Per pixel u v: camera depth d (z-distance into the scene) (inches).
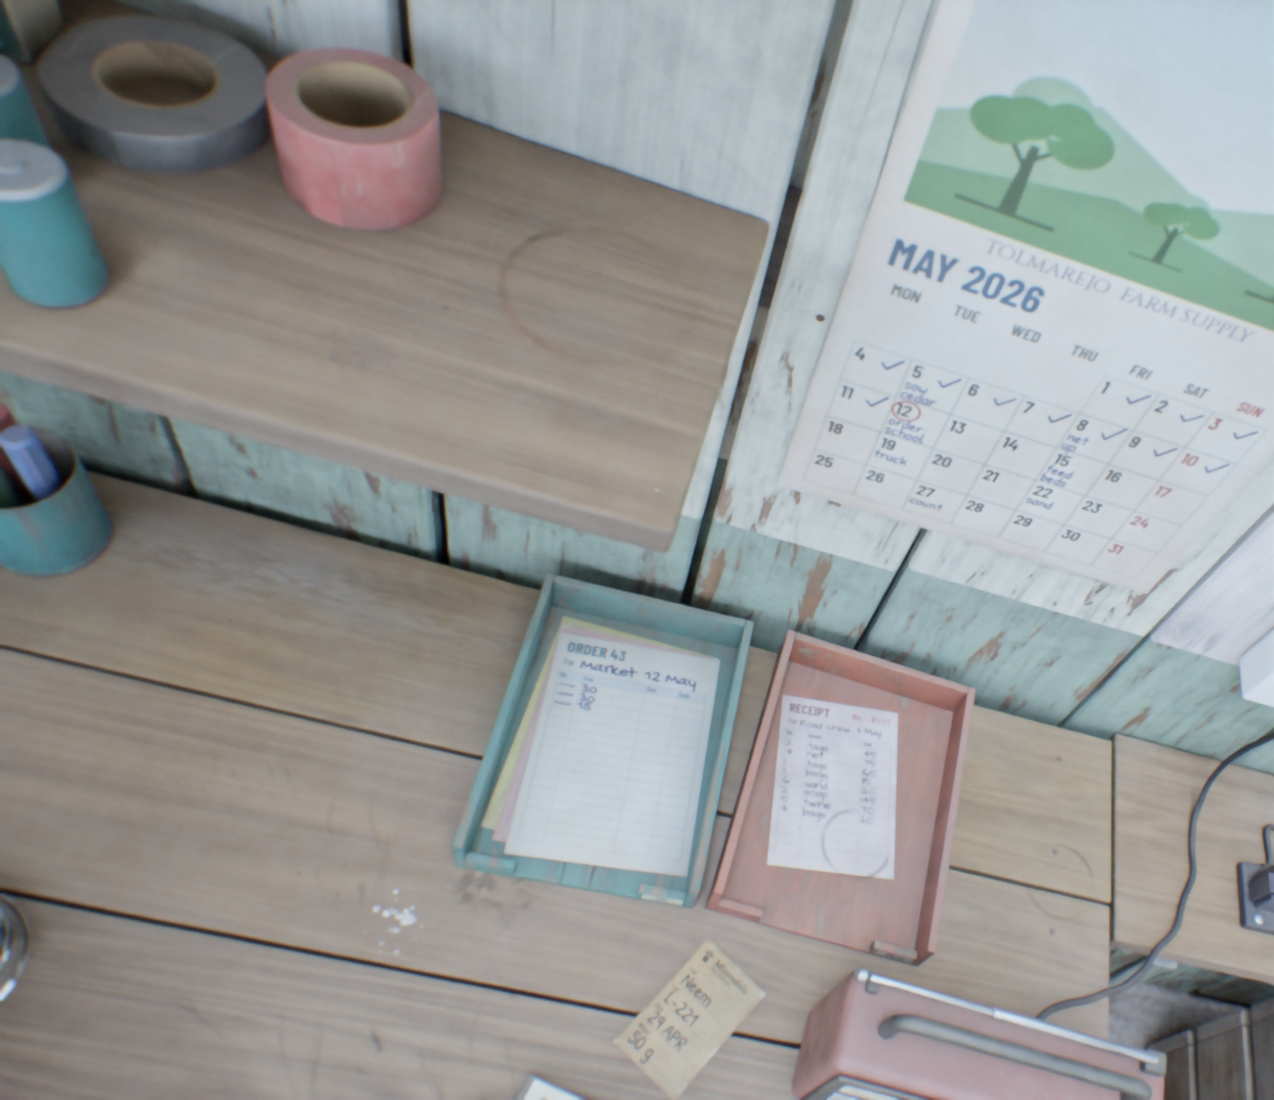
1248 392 25.90
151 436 32.65
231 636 32.22
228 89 19.79
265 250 19.01
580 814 32.30
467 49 21.27
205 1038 26.74
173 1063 26.27
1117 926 36.14
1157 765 40.21
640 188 22.92
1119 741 40.26
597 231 21.82
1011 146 21.39
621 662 35.39
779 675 35.27
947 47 19.92
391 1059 27.71
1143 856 37.90
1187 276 23.40
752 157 22.49
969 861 35.73
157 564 32.69
